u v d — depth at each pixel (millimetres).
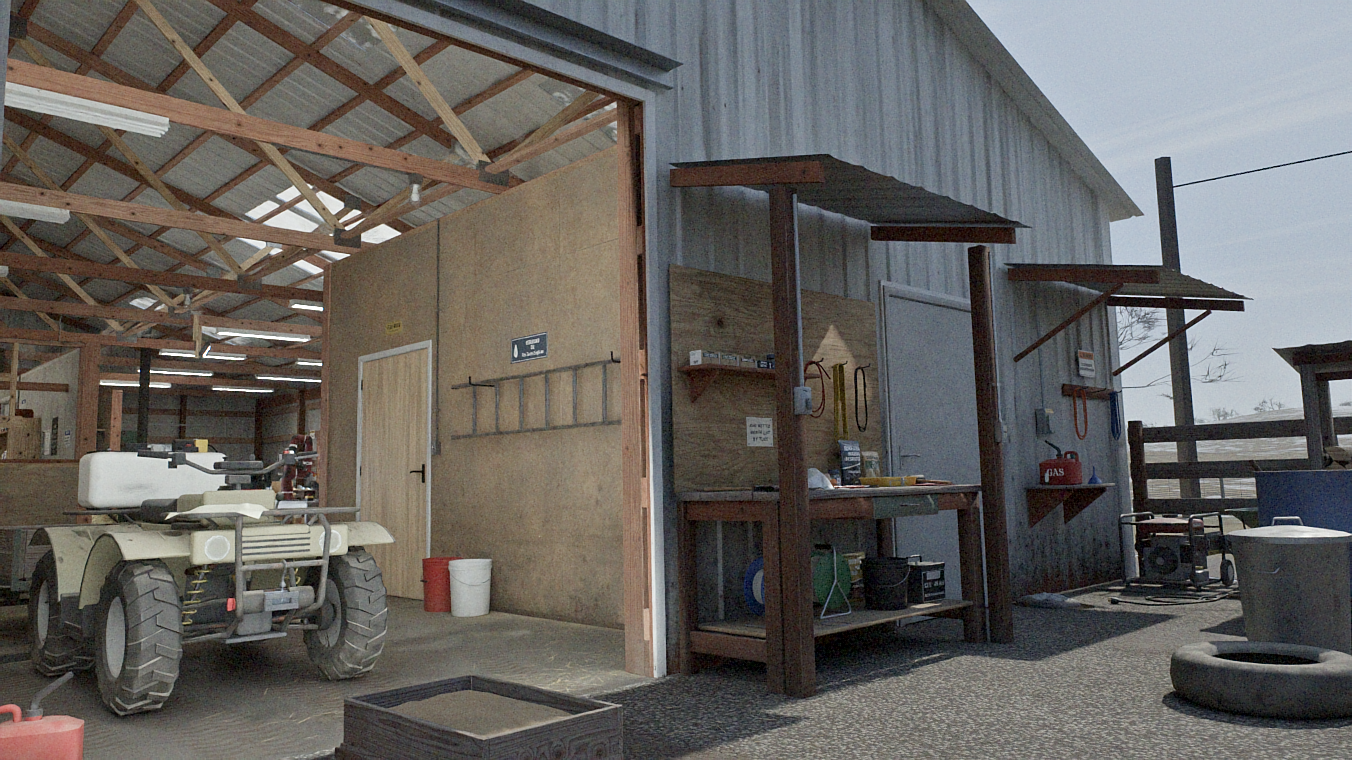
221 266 15103
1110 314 8380
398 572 7915
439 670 4709
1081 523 7597
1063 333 7740
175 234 14223
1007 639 5096
